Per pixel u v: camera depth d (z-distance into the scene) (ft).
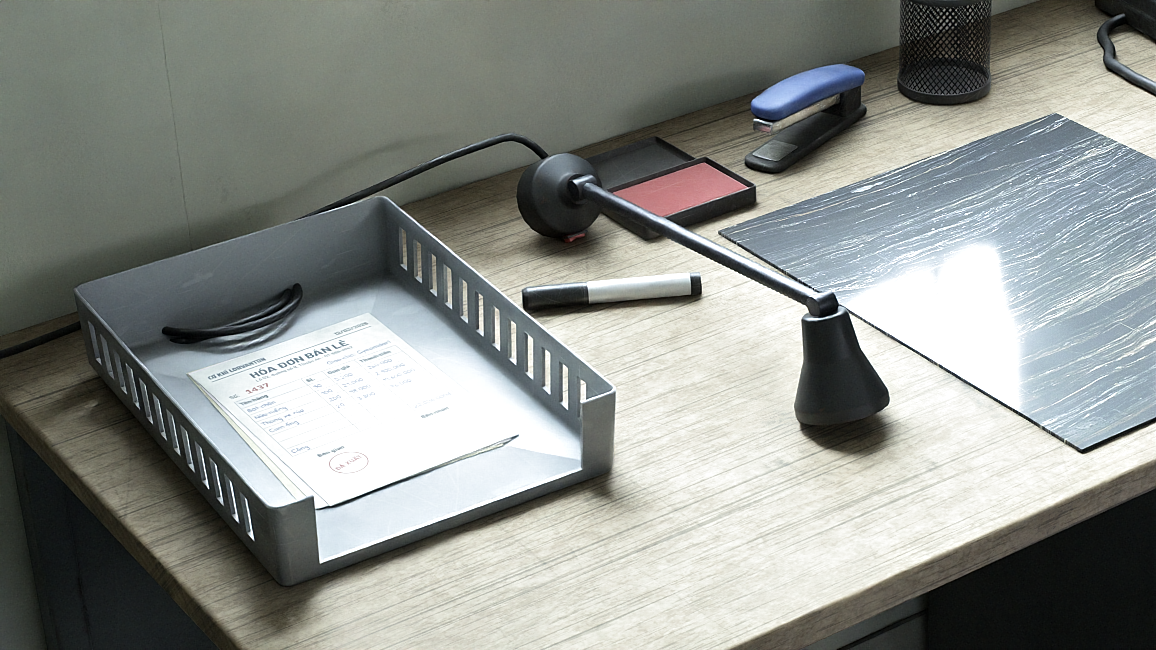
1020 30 7.778
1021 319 6.197
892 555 5.367
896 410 5.876
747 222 6.723
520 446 5.789
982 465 5.654
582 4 7.039
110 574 6.737
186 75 6.440
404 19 6.737
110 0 6.243
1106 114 7.221
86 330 6.092
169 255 6.616
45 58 6.207
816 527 5.473
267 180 6.694
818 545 5.413
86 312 6.034
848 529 5.460
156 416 5.788
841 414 5.723
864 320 6.242
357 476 5.696
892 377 6.007
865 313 6.262
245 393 6.018
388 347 6.177
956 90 7.391
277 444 5.822
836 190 6.861
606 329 6.278
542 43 7.015
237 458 5.789
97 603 6.749
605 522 5.532
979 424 5.804
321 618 5.272
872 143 7.130
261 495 5.656
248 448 5.823
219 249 6.257
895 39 7.737
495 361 6.096
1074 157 6.966
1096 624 7.970
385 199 6.430
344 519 5.563
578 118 7.184
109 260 6.523
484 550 5.461
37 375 6.221
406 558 5.449
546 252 6.653
